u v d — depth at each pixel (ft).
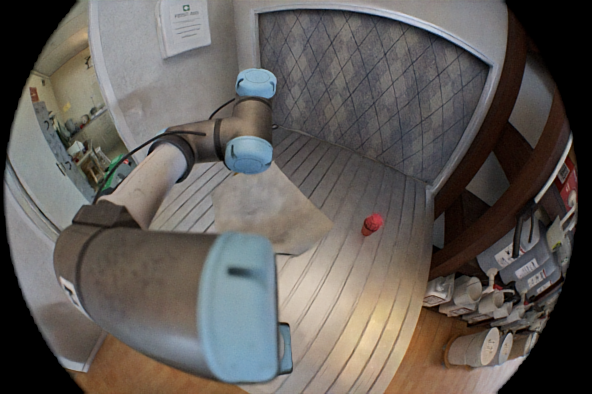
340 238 1.791
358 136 2.532
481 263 1.319
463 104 1.265
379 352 0.999
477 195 2.248
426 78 1.405
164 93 2.411
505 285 0.992
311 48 1.919
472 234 1.316
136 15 0.928
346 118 2.468
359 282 1.477
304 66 2.193
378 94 1.919
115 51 1.091
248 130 0.661
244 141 0.642
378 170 2.488
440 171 2.061
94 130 6.315
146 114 2.298
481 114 1.080
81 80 3.893
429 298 2.382
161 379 1.690
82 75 3.739
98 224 0.209
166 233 0.226
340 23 1.456
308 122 2.897
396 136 2.175
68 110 3.964
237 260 0.178
